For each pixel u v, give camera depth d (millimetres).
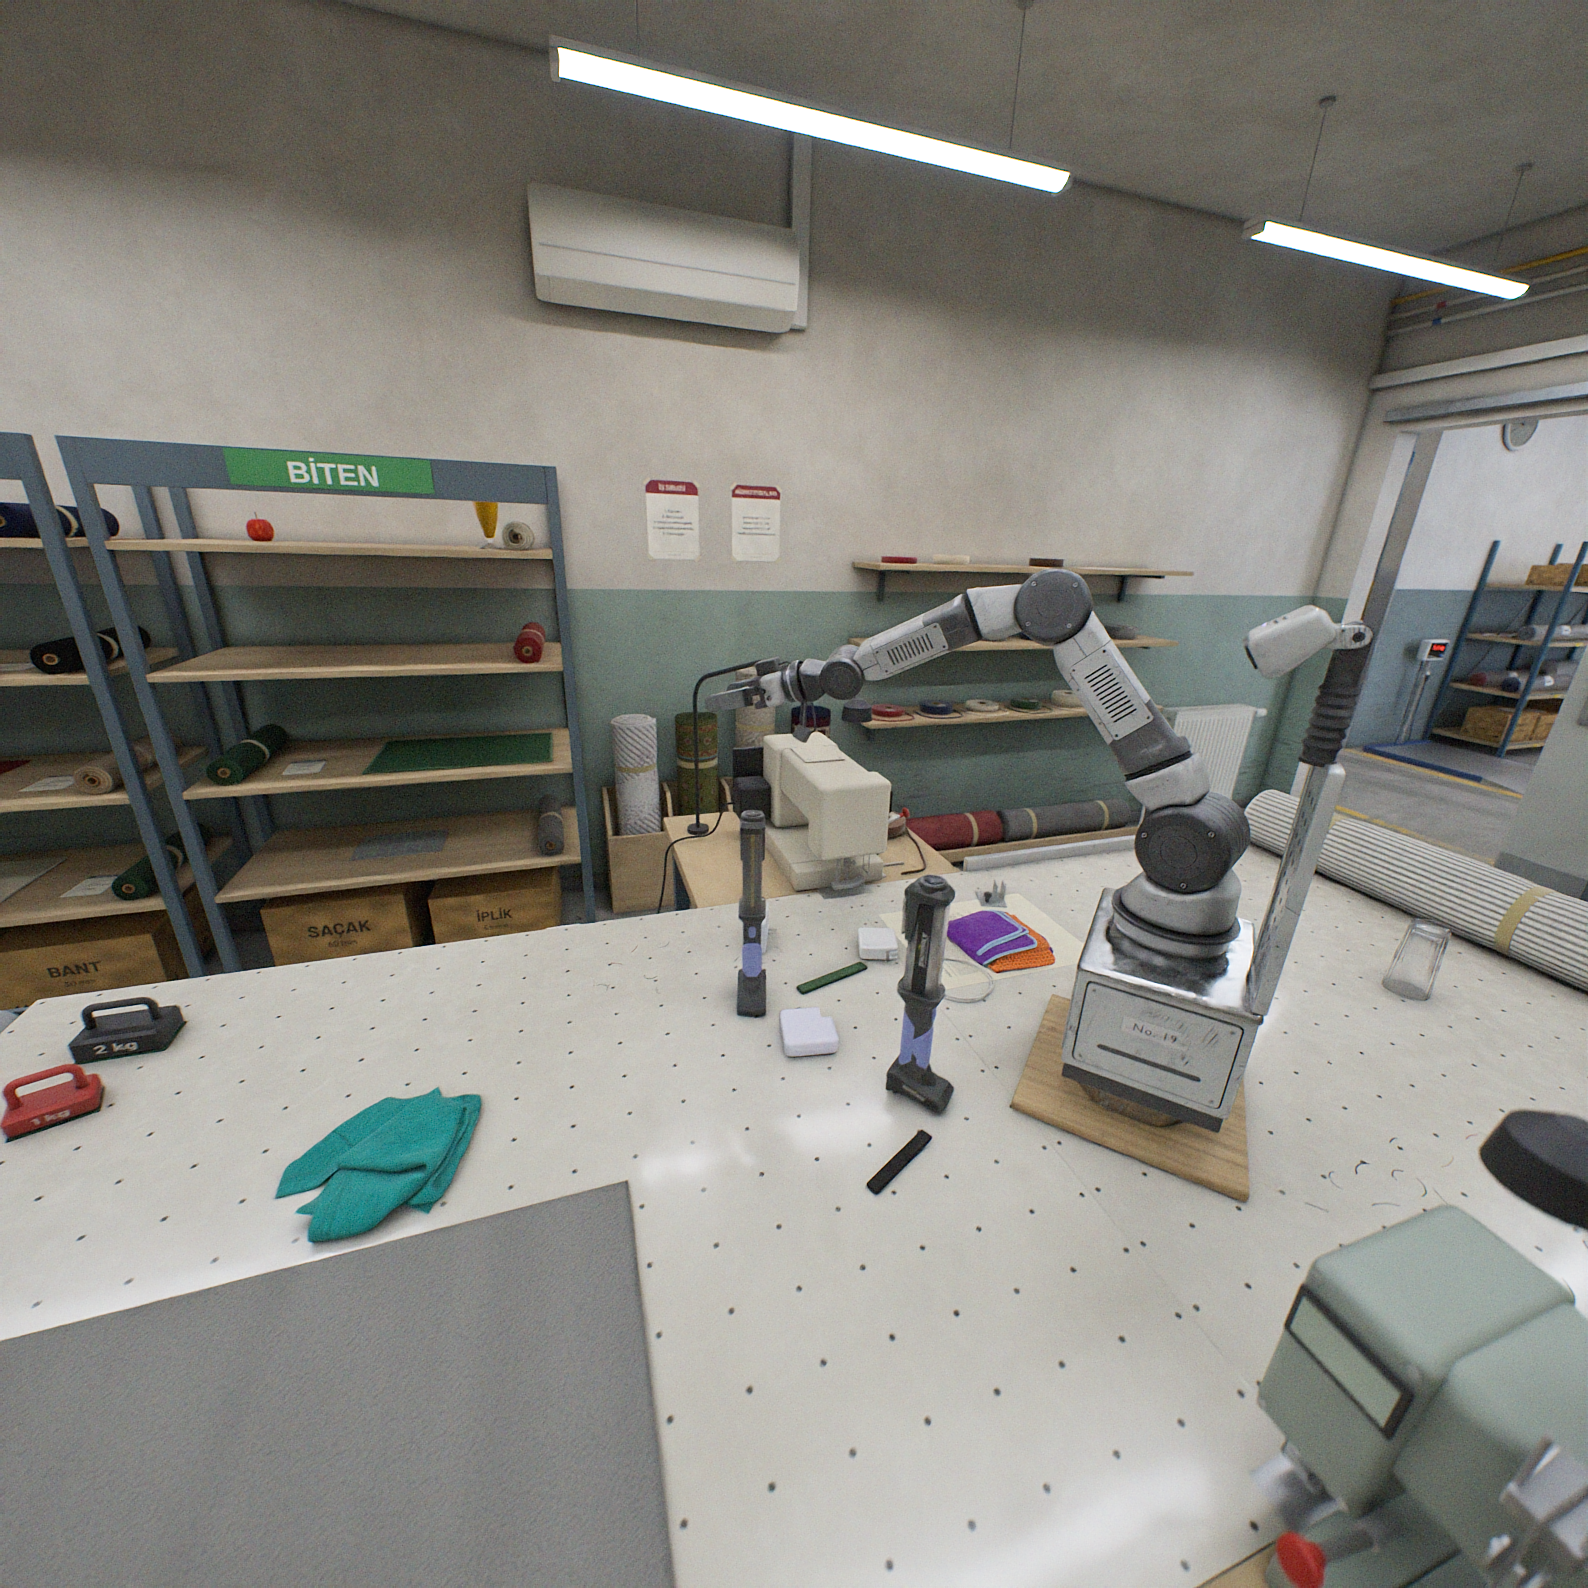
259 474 1885
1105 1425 633
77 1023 1091
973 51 2125
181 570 2335
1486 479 5476
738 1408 636
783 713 3232
